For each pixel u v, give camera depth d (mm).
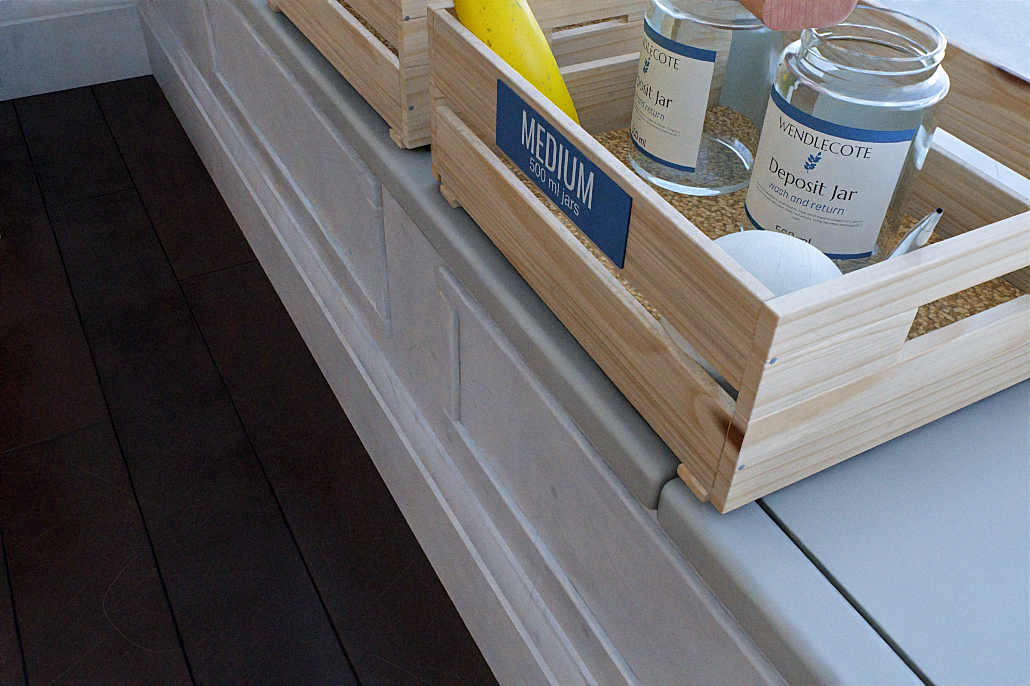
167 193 1389
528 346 491
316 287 1012
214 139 1292
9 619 848
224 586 883
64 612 855
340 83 685
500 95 456
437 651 841
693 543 398
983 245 354
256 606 868
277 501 963
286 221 1077
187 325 1165
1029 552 387
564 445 557
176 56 1409
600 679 644
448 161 548
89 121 1542
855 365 363
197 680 811
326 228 941
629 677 584
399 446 879
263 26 788
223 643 838
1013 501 407
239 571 896
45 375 1088
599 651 610
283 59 762
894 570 377
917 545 387
